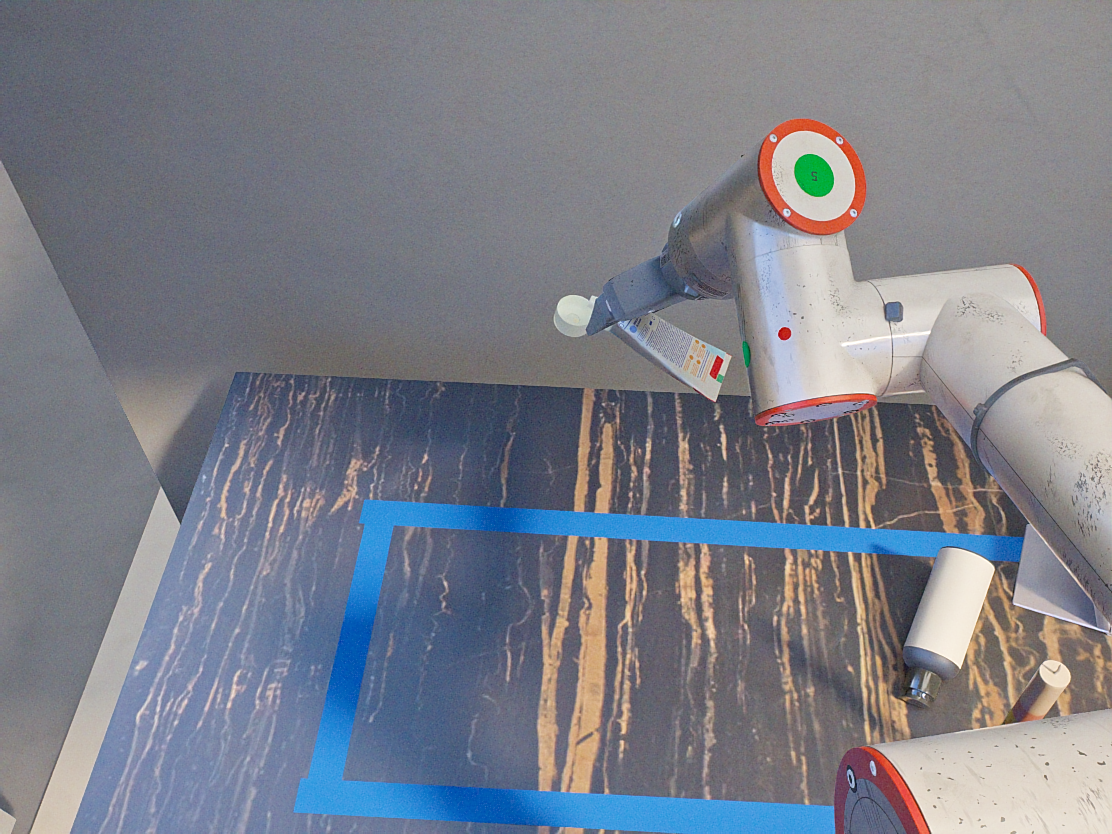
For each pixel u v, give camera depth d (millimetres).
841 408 717
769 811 1002
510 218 1251
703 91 1108
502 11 1056
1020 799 362
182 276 1357
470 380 1469
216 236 1302
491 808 1007
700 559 1177
